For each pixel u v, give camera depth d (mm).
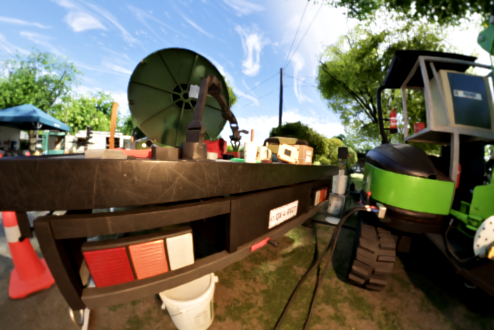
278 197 863
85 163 206
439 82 613
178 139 2720
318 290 828
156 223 397
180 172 374
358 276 751
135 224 350
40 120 1896
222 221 695
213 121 3234
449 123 612
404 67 988
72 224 216
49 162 144
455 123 576
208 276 636
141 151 568
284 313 662
